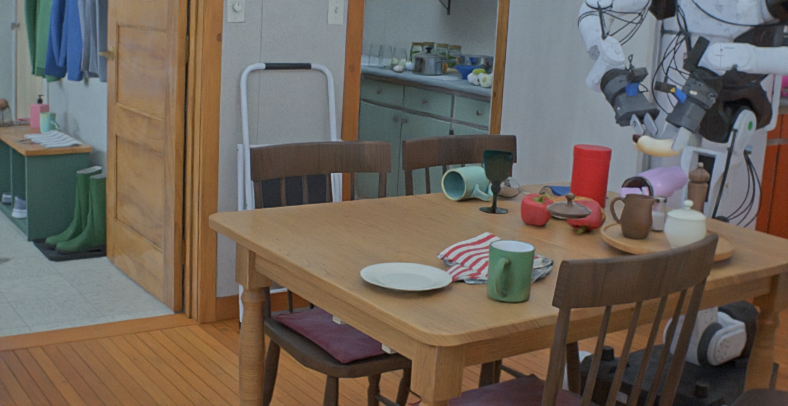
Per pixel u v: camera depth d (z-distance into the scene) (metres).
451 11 5.800
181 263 3.733
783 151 4.720
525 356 3.533
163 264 3.805
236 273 2.258
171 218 3.700
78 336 3.444
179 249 3.717
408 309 1.666
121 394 2.992
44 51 5.226
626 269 1.567
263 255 2.012
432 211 2.421
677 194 3.933
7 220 5.005
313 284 1.850
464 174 2.535
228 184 3.644
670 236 2.045
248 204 3.577
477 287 1.813
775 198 4.758
